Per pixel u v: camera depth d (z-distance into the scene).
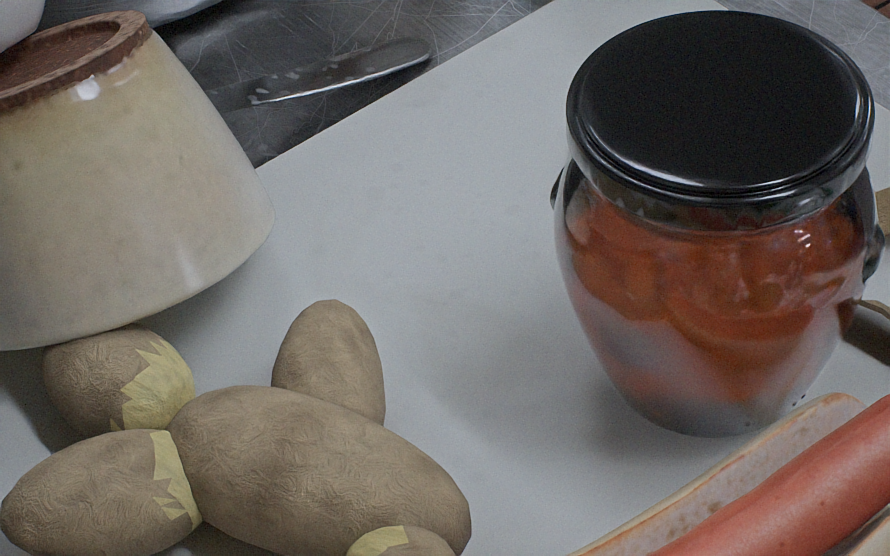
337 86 0.670
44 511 0.524
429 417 0.564
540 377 0.571
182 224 0.556
